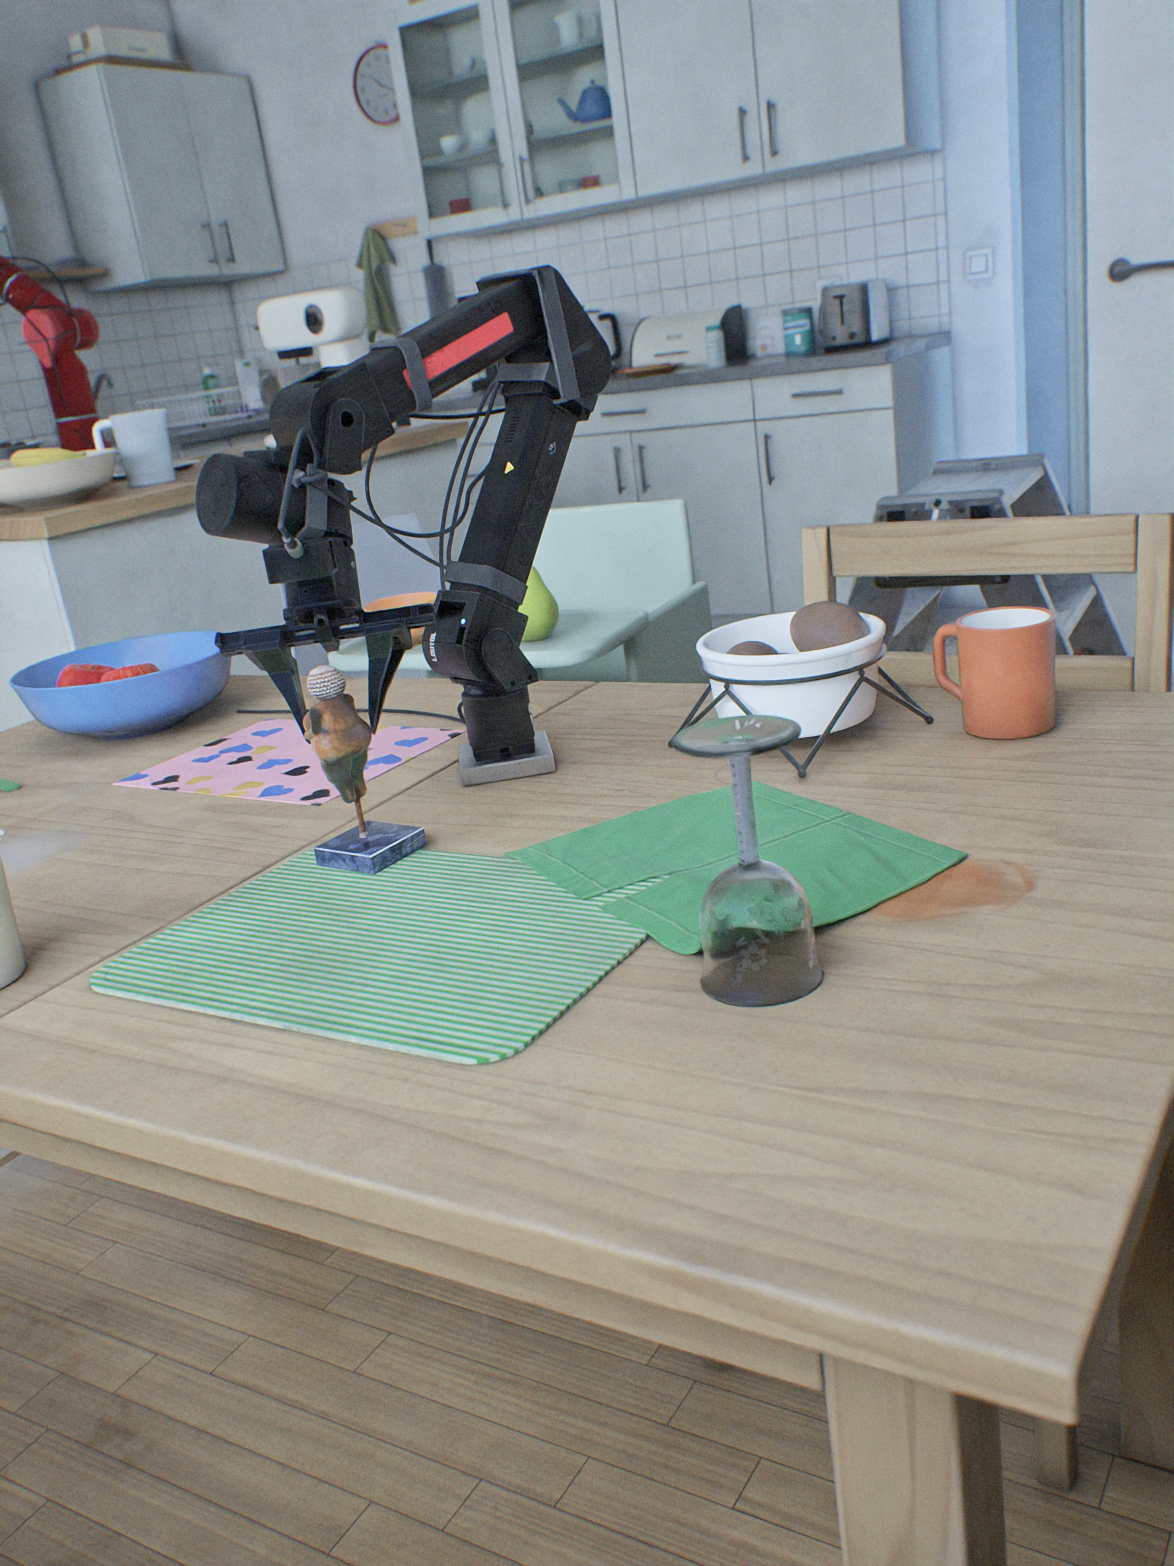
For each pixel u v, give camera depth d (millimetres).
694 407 4450
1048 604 2255
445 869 1051
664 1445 1471
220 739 1516
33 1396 1677
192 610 2884
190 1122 757
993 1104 671
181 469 3229
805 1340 567
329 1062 799
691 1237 606
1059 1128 646
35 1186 2115
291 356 3455
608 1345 1623
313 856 1118
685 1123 690
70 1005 921
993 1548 701
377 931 958
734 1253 592
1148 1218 1274
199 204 5366
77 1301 1837
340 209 5557
